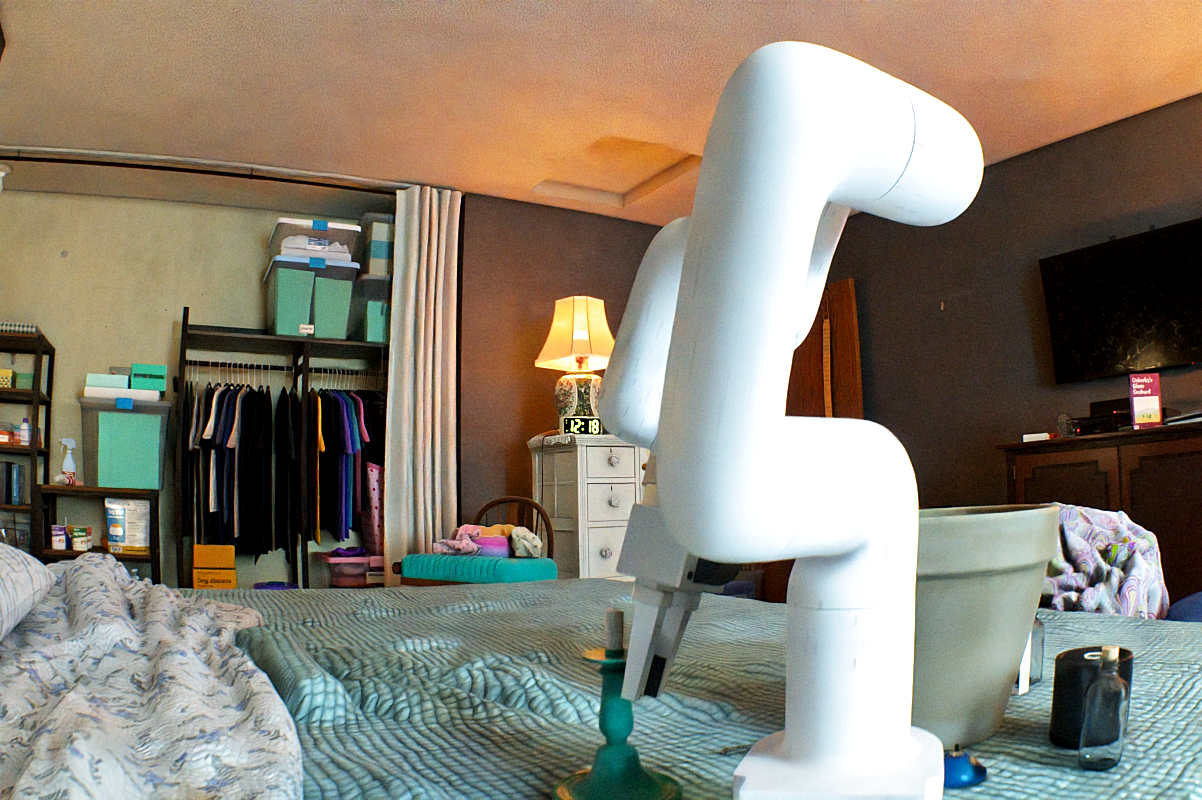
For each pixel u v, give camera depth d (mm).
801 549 407
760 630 1293
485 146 3442
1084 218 3066
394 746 677
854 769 397
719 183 366
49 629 889
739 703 807
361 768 578
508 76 2817
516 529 2716
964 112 3004
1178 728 507
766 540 387
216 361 3805
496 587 1999
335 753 634
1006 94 2800
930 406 3851
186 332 3322
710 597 1735
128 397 3056
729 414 365
